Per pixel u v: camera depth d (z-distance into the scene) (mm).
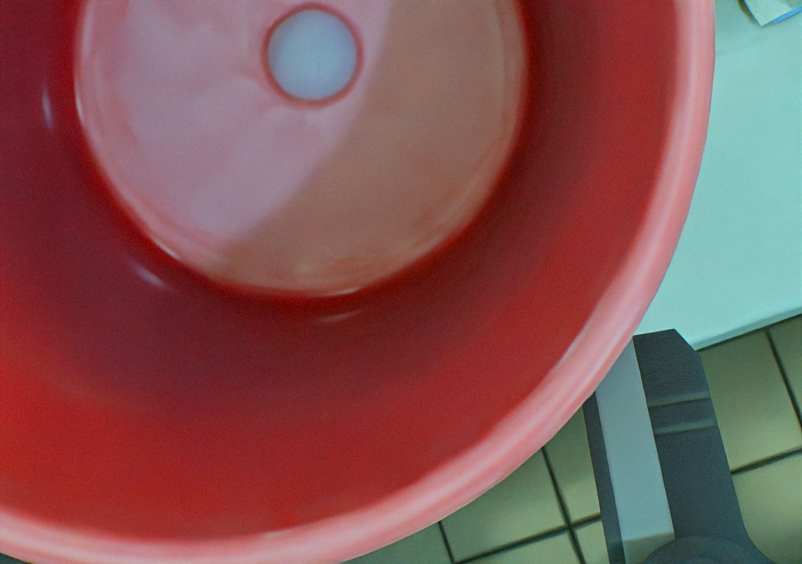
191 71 235
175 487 164
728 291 541
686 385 166
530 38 229
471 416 155
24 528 152
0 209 207
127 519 156
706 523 152
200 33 234
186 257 238
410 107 233
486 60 231
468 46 231
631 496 151
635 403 160
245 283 238
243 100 234
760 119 547
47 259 210
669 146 144
